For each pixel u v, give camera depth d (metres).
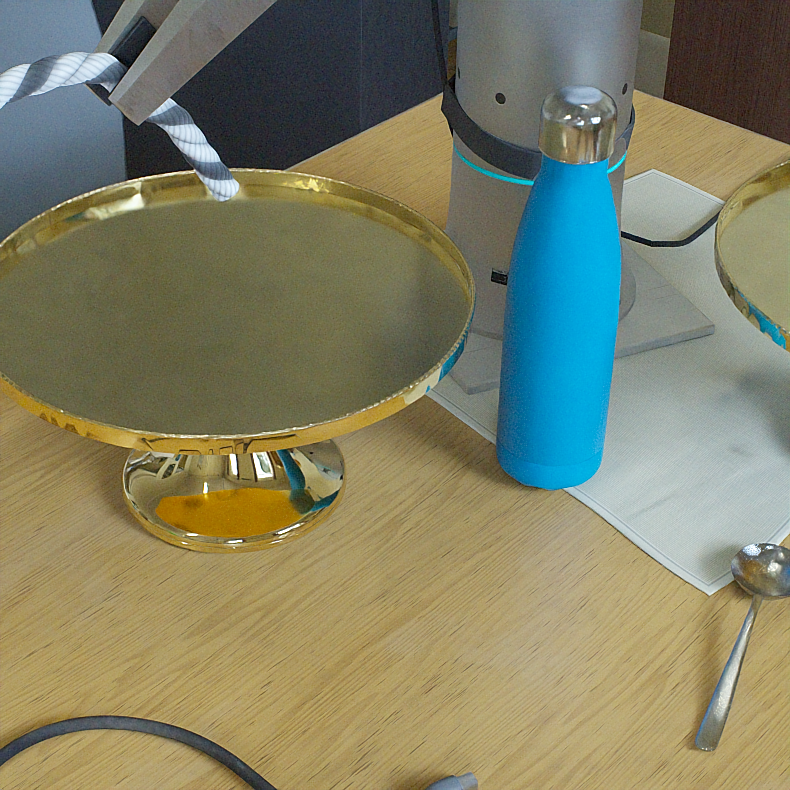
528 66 1.111
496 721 0.930
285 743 0.914
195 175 1.128
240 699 0.940
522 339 1.024
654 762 0.908
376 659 0.967
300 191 1.128
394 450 1.127
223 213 1.102
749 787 0.895
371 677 0.955
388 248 1.070
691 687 0.954
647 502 1.084
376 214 1.105
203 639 0.978
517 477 1.083
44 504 1.075
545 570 1.032
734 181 1.441
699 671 0.964
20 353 0.967
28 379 0.946
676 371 1.205
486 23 1.112
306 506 1.052
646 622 0.996
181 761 0.903
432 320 1.002
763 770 0.905
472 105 1.154
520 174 1.156
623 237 1.314
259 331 0.990
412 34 2.370
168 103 0.622
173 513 1.042
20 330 0.986
